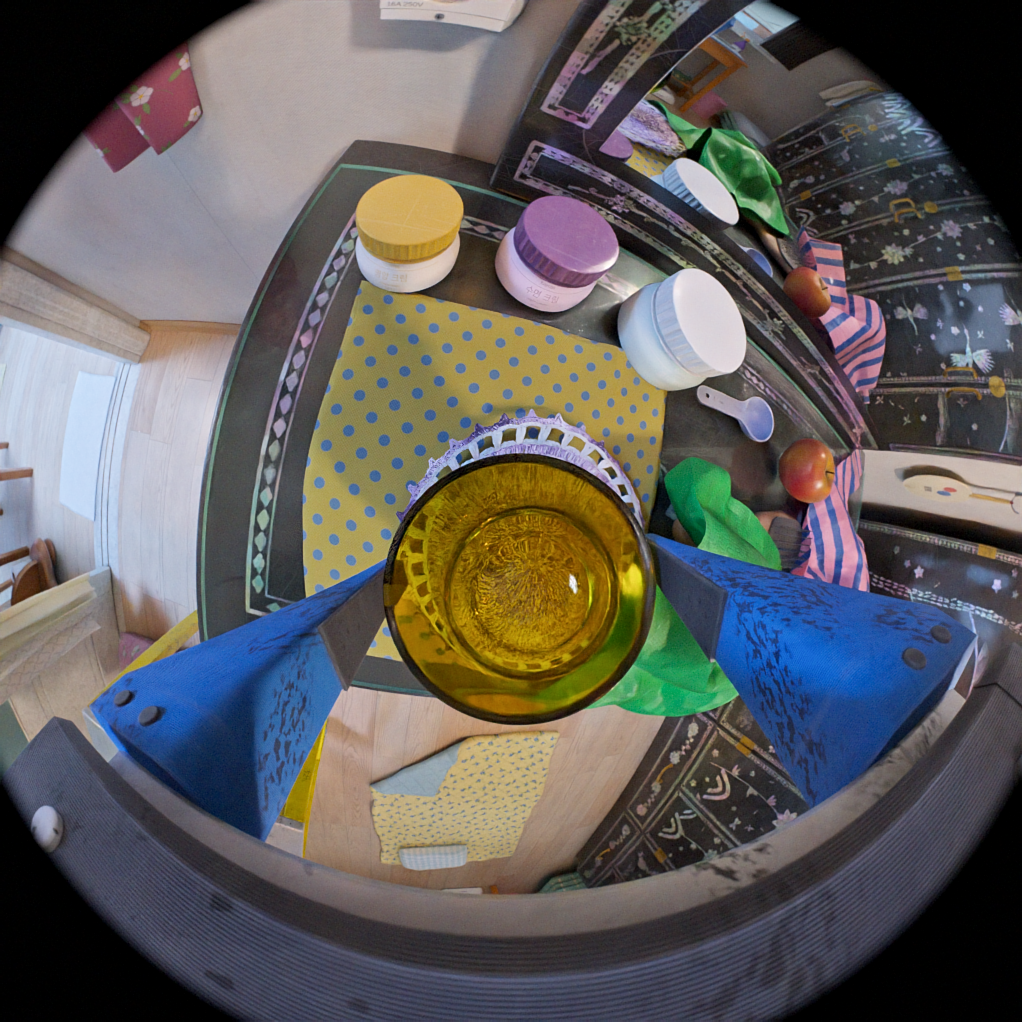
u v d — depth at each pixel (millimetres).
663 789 1109
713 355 173
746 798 735
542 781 1146
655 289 180
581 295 184
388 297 172
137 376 546
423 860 1003
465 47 58
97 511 539
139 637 594
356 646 72
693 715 1146
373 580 88
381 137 146
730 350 177
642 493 241
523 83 92
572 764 1206
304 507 177
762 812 643
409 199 120
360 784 946
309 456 174
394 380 182
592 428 222
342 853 965
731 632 54
